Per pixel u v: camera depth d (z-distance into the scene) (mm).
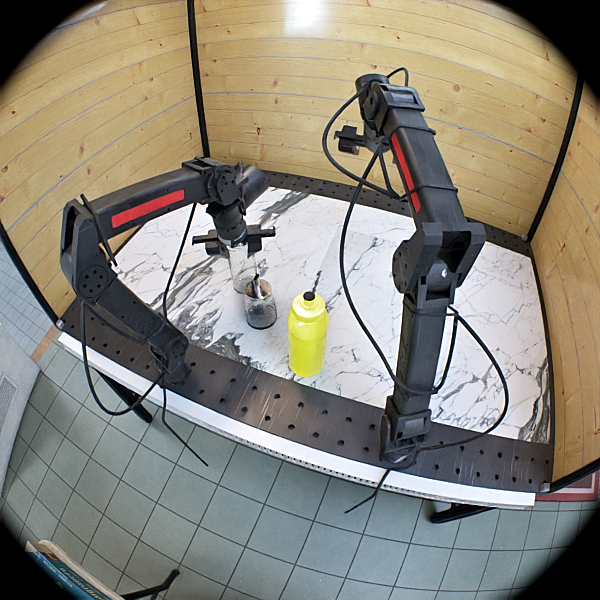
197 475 1186
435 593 809
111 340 753
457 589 800
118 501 1069
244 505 1114
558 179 776
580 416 477
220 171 488
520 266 922
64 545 864
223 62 952
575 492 948
